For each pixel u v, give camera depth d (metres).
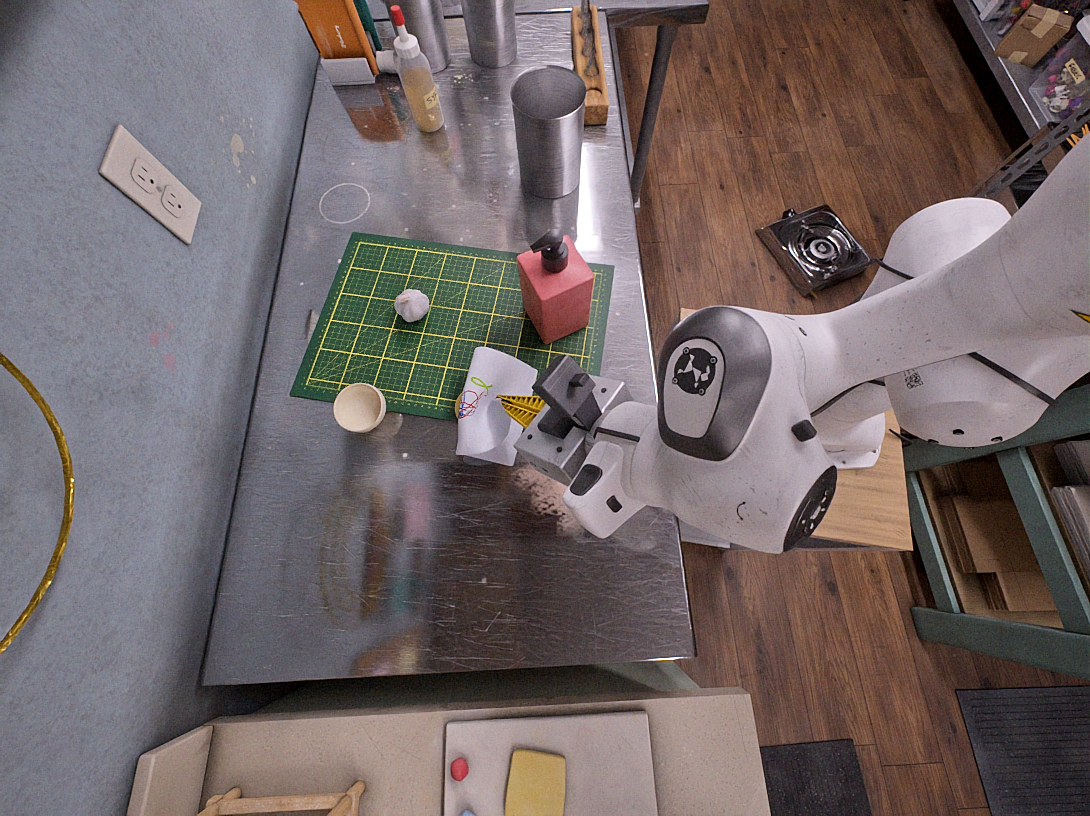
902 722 1.271
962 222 0.405
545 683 0.663
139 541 0.478
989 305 0.264
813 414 0.376
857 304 0.338
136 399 0.483
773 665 1.322
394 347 0.659
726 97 2.123
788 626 1.356
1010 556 1.207
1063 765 1.229
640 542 0.566
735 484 0.296
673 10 0.934
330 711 0.566
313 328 0.675
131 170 0.484
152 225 0.514
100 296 0.450
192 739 0.509
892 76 2.159
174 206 0.537
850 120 2.064
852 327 0.336
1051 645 0.974
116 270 0.468
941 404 0.370
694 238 1.847
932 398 0.375
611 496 0.377
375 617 0.539
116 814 0.439
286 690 0.714
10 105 0.381
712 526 0.317
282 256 0.720
